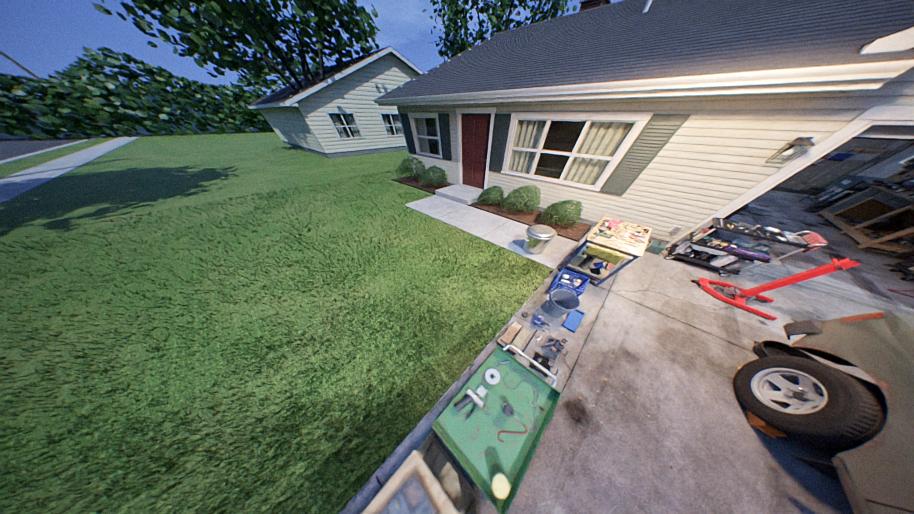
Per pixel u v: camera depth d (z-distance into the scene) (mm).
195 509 1021
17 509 1018
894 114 1518
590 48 2934
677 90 1891
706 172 2355
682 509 1049
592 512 1039
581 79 2341
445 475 1037
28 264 2675
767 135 1933
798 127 1805
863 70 1310
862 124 1617
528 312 2096
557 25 4476
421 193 5182
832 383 1119
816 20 1786
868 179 4054
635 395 1478
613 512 1039
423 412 1372
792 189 5580
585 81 2280
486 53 4656
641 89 1992
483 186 5011
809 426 1080
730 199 2375
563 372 1607
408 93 4254
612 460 1197
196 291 2306
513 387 1107
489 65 3893
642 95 2053
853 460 908
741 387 1466
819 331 1327
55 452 1196
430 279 2454
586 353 1738
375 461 1178
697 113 2113
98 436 1251
